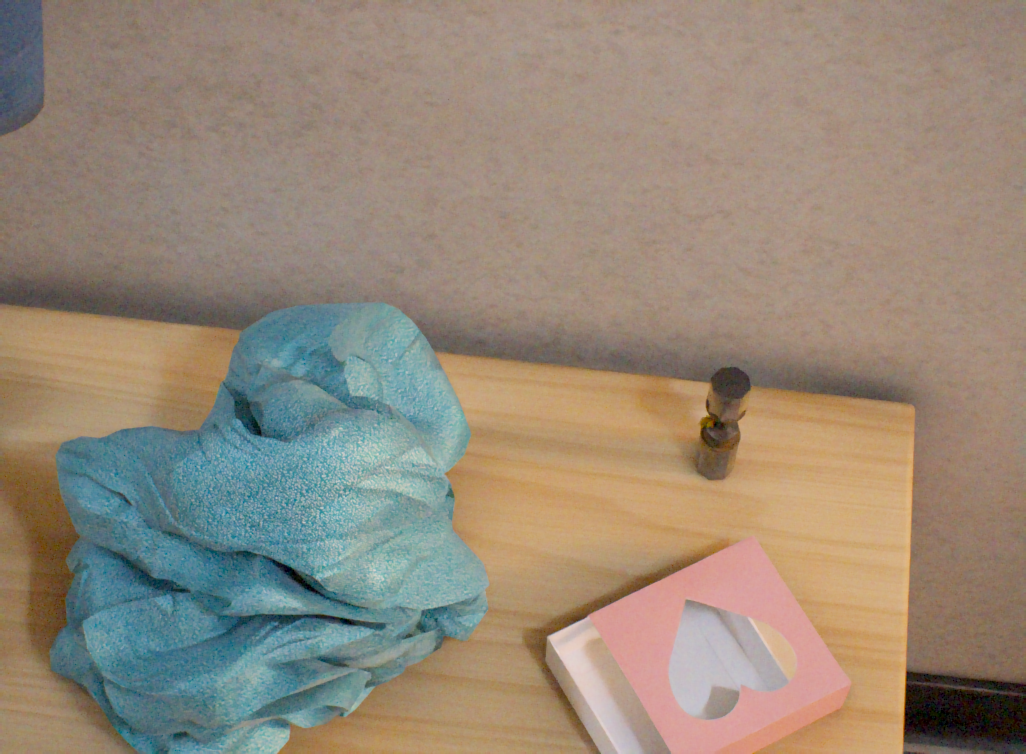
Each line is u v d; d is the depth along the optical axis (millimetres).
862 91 970
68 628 1068
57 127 1058
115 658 988
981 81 955
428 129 1028
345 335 1042
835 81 966
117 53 1005
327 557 950
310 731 1064
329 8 962
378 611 989
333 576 957
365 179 1068
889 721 1074
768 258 1087
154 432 996
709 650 1089
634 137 1016
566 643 1074
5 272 1175
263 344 1035
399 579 986
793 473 1140
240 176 1077
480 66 985
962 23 924
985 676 1473
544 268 1116
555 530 1121
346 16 965
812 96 977
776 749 1065
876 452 1148
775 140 1006
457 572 1016
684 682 1080
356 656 996
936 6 917
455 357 1169
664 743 1064
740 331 1146
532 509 1126
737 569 1078
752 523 1125
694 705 1074
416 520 992
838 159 1013
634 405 1158
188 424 1145
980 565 1338
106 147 1068
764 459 1144
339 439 946
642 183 1046
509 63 980
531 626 1094
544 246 1100
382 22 966
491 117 1015
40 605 1092
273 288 1160
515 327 1167
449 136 1031
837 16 929
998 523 1291
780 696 1046
